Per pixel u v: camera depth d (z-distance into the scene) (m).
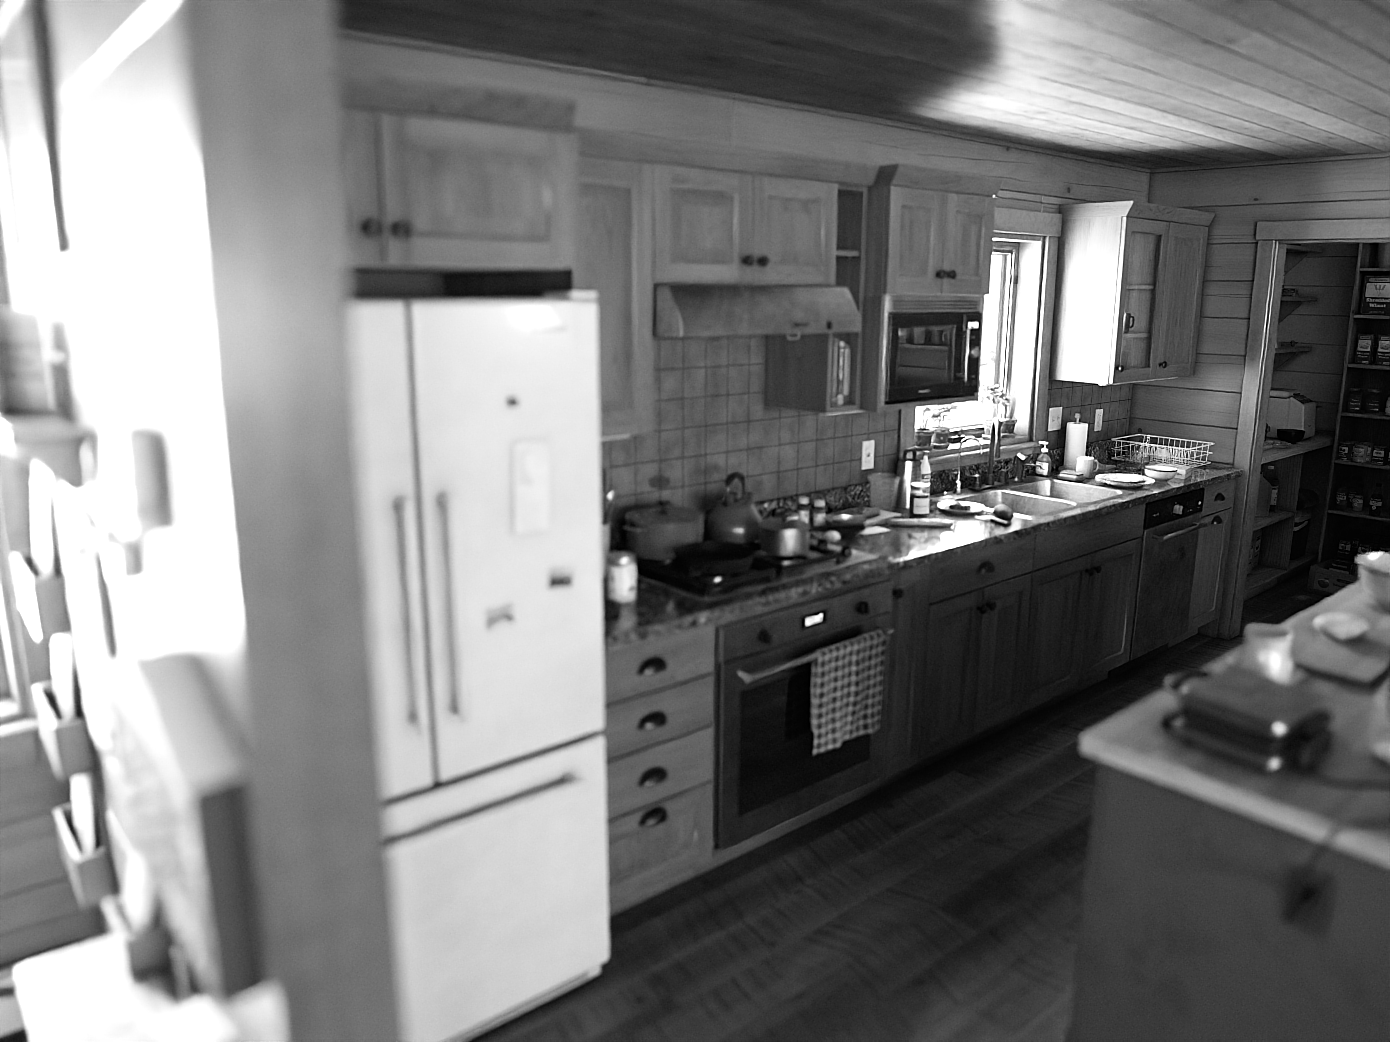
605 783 2.491
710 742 2.913
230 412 0.922
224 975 1.063
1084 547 4.157
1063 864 3.172
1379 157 4.411
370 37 2.548
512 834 2.330
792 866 3.170
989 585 3.746
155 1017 1.404
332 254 0.958
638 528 3.127
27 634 2.260
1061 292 4.769
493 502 2.147
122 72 1.062
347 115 1.909
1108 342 4.624
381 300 1.983
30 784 2.331
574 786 2.349
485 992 2.357
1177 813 1.898
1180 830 1.898
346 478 1.006
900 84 3.185
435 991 2.264
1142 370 4.811
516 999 2.422
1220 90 3.164
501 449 2.138
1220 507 5.017
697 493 3.534
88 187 1.285
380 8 2.321
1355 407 6.053
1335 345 6.329
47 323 1.733
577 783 2.357
